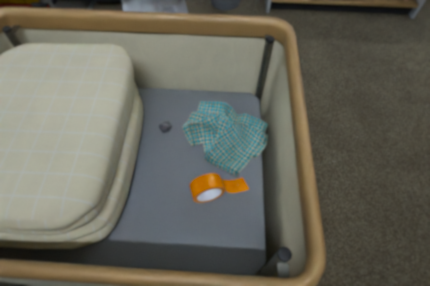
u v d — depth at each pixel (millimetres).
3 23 787
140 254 667
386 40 1849
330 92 1621
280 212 731
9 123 611
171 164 787
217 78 940
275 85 890
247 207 725
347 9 1986
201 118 845
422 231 1226
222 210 721
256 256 665
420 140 1459
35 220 513
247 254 667
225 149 781
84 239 643
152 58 886
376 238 1210
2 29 762
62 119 617
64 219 524
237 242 681
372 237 1212
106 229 648
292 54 683
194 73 921
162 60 890
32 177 547
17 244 645
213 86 969
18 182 542
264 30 770
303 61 1748
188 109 884
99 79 676
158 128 848
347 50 1799
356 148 1434
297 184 598
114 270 439
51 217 517
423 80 1671
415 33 1885
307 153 543
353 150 1428
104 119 621
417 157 1409
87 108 632
